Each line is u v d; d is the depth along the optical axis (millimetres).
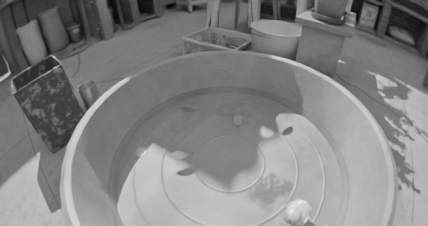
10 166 640
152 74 810
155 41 1676
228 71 933
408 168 605
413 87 1107
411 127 787
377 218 318
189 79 918
